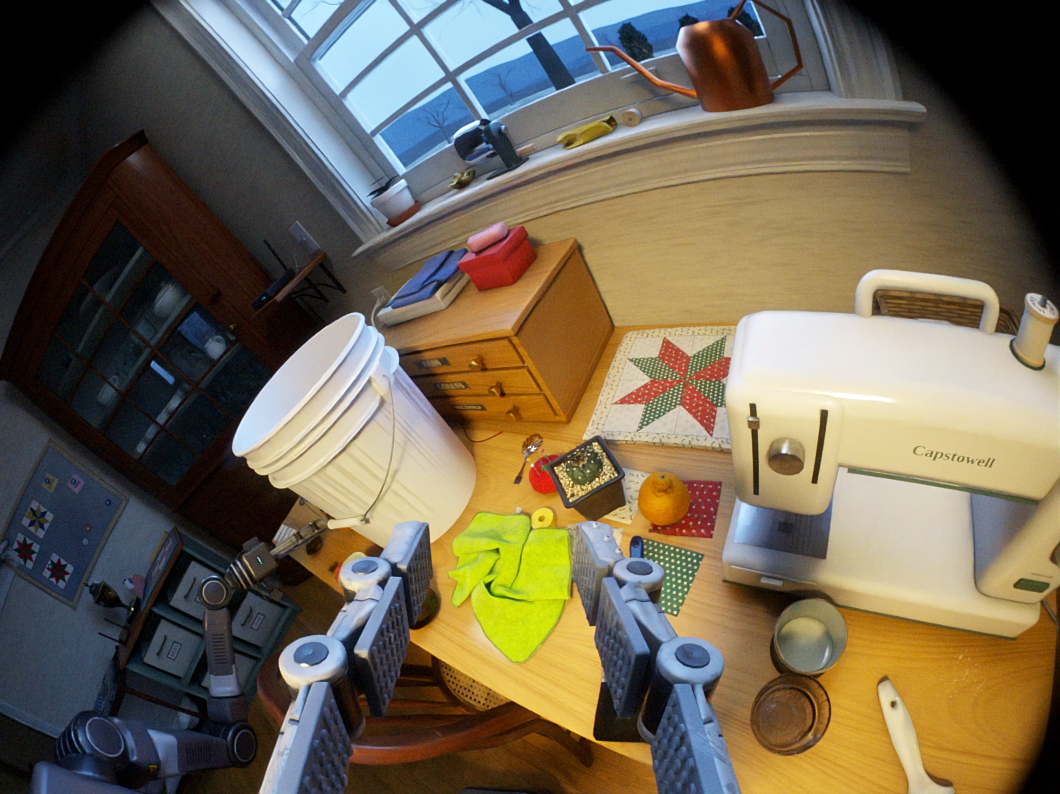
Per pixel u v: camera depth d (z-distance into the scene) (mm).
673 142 441
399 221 813
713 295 671
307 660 79
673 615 456
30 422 1122
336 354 722
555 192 625
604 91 470
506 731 639
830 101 248
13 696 990
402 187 761
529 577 580
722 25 237
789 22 194
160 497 1601
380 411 573
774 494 302
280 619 2034
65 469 1299
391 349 657
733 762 325
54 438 1241
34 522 1175
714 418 566
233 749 567
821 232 441
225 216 1035
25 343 871
